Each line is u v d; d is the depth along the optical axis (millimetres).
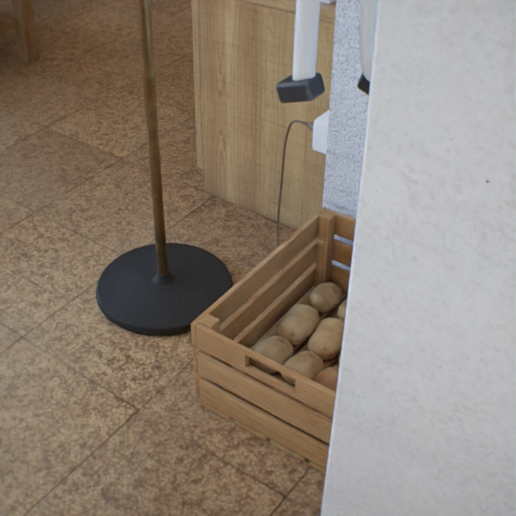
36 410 1263
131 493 1136
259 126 1604
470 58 526
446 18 521
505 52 508
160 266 1476
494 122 541
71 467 1171
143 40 1192
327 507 933
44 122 2092
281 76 1501
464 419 713
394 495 839
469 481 753
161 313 1436
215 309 1205
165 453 1201
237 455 1201
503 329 631
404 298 681
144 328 1410
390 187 628
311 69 697
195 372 1345
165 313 1436
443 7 518
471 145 562
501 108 532
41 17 2783
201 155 1757
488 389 675
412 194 618
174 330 1412
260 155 1645
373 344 735
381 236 660
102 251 1622
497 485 732
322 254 1454
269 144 1613
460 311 650
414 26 539
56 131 2050
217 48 1560
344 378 786
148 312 1437
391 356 728
